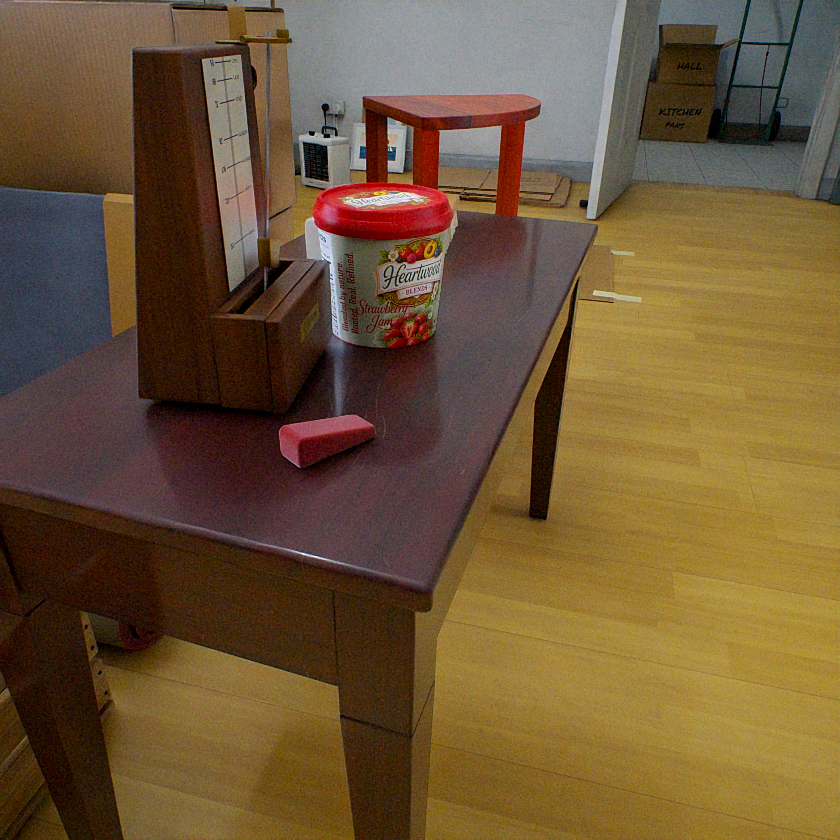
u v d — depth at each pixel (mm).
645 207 3220
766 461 1360
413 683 396
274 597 403
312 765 788
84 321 988
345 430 439
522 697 873
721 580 1066
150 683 879
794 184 3771
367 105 1195
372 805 465
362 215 524
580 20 3357
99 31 874
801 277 2368
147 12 846
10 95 950
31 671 526
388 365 557
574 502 1230
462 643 947
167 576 425
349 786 463
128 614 457
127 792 756
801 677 910
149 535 387
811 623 993
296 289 494
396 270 547
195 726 828
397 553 362
